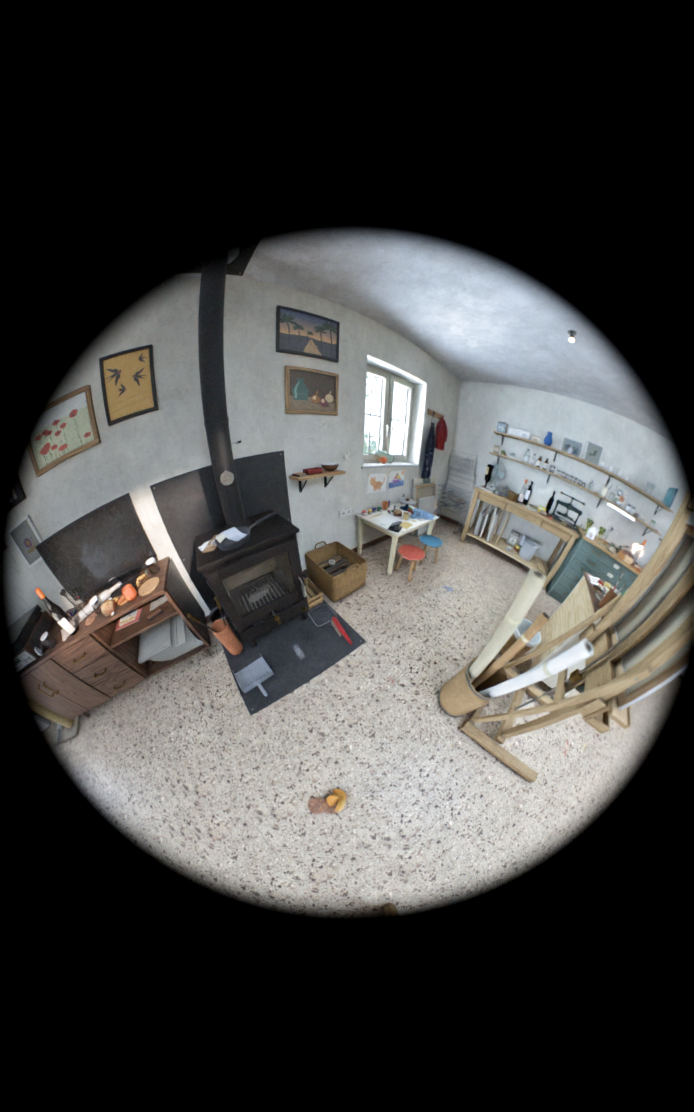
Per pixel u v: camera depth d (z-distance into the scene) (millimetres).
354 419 1346
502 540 2418
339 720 920
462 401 1977
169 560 940
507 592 1768
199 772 531
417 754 741
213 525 1107
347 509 1849
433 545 1937
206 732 734
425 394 1607
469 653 1244
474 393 1772
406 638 1385
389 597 1725
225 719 830
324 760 728
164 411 534
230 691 982
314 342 744
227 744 712
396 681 1119
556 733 606
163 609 823
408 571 2029
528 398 1270
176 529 931
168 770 467
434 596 1736
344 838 384
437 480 2711
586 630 515
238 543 832
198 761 580
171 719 722
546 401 1114
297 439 1176
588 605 617
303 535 1687
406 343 1064
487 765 609
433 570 2054
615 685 199
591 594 614
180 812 301
